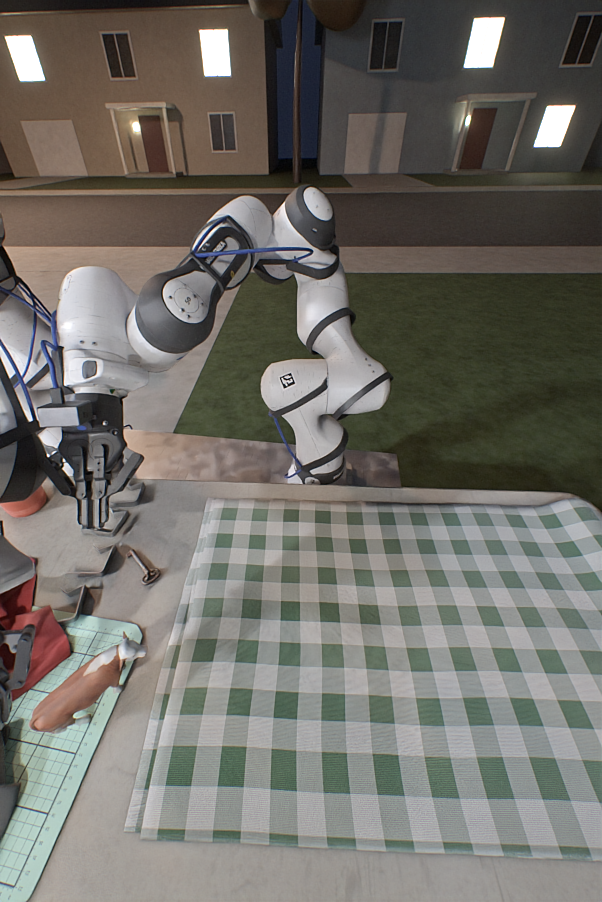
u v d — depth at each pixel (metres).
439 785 0.394
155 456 1.059
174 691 0.466
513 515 0.674
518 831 0.367
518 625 0.523
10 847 0.365
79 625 0.535
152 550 0.635
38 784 0.401
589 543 0.605
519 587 0.567
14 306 0.684
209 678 0.477
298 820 0.376
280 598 0.561
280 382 0.672
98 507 0.463
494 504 0.703
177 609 0.554
